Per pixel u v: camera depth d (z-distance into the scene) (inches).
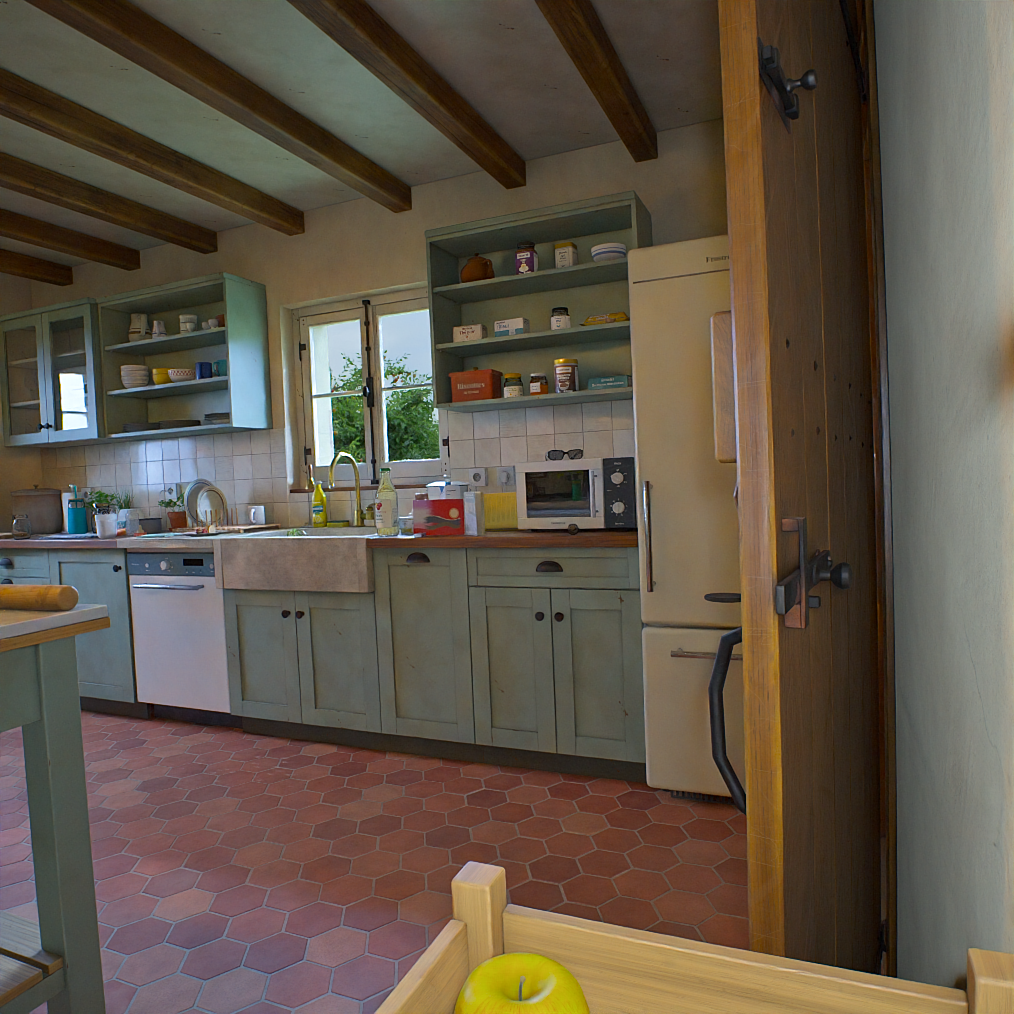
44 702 53.53
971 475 23.00
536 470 109.46
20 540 147.92
